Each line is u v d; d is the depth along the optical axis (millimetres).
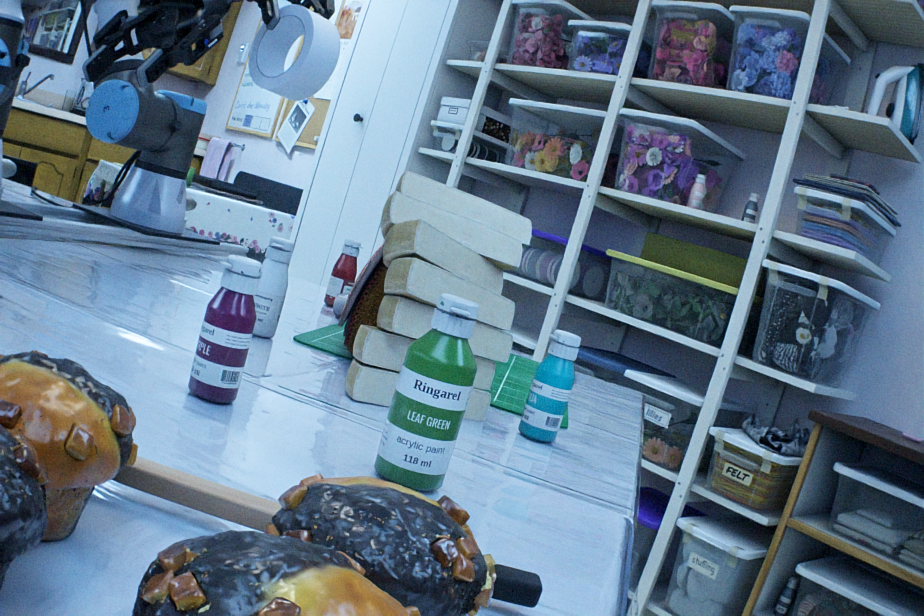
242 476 453
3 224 931
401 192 749
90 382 306
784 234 1995
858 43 2133
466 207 783
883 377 2068
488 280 783
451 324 519
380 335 711
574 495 626
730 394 2393
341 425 620
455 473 592
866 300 1978
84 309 704
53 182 4296
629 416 1077
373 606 213
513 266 792
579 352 2349
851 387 2131
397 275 694
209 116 5081
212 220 3506
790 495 1829
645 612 2142
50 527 292
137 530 342
